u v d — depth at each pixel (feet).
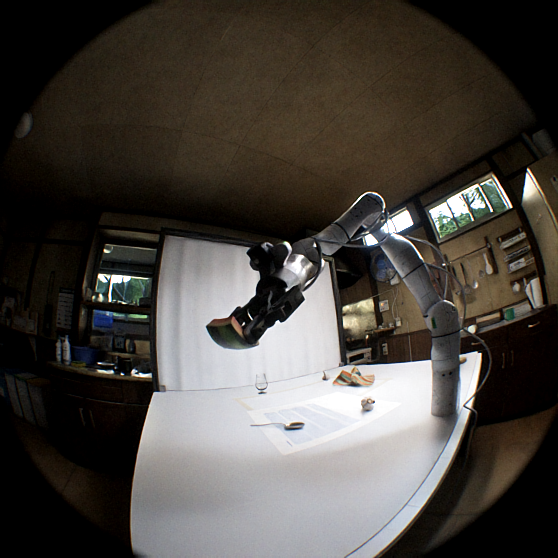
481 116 1.787
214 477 0.806
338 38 1.412
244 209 6.916
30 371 2.026
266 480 0.819
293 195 6.400
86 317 4.412
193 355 3.646
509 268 2.871
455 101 1.894
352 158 4.770
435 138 3.391
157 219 6.231
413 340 6.021
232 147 4.244
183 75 1.991
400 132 3.579
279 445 1.332
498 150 2.430
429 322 1.419
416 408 1.451
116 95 1.686
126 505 0.903
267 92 2.823
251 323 0.796
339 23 1.025
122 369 3.449
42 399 1.651
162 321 3.500
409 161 4.545
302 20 1.065
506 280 3.082
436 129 3.075
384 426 1.327
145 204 5.586
